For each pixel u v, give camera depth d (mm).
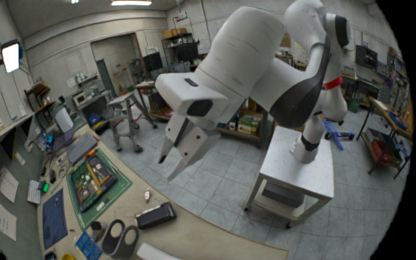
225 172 1230
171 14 3417
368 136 494
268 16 94
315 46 127
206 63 150
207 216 887
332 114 291
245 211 838
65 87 1914
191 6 2865
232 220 805
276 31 102
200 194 1083
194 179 1241
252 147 1419
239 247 199
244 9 105
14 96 433
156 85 149
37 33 832
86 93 2389
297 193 559
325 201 297
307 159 464
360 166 496
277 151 612
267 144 1390
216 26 2992
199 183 1189
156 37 3592
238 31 113
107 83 5016
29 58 934
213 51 144
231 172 1211
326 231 348
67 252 150
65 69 1796
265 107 193
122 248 189
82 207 325
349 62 1100
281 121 165
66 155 696
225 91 144
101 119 2693
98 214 317
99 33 2158
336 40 137
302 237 446
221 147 1546
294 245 430
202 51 3715
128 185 426
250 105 1781
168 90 129
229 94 145
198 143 190
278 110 161
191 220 292
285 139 664
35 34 799
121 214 324
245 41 113
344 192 477
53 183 433
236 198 963
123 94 5586
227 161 1344
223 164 1323
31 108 800
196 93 129
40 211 261
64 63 1729
